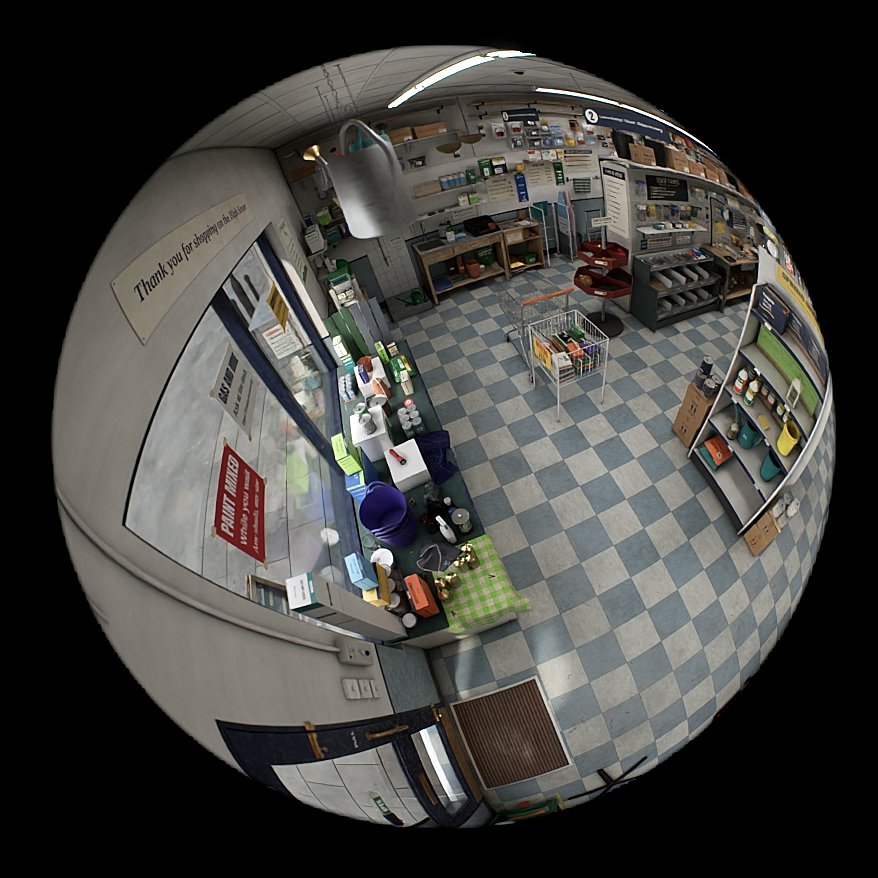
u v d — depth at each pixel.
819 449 1.931
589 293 3.394
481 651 2.181
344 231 4.188
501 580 1.920
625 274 3.466
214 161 1.176
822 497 1.594
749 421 1.857
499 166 3.966
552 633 2.137
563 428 3.196
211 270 1.181
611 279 3.383
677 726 1.232
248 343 1.700
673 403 3.026
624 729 1.459
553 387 3.536
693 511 2.342
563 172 4.300
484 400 3.652
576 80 1.342
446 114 3.256
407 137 3.277
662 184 2.609
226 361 1.428
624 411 3.131
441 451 2.576
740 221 2.843
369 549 2.251
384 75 1.152
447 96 2.996
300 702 0.746
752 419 1.720
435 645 2.217
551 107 3.241
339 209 3.923
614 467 2.812
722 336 3.389
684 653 1.681
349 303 3.526
